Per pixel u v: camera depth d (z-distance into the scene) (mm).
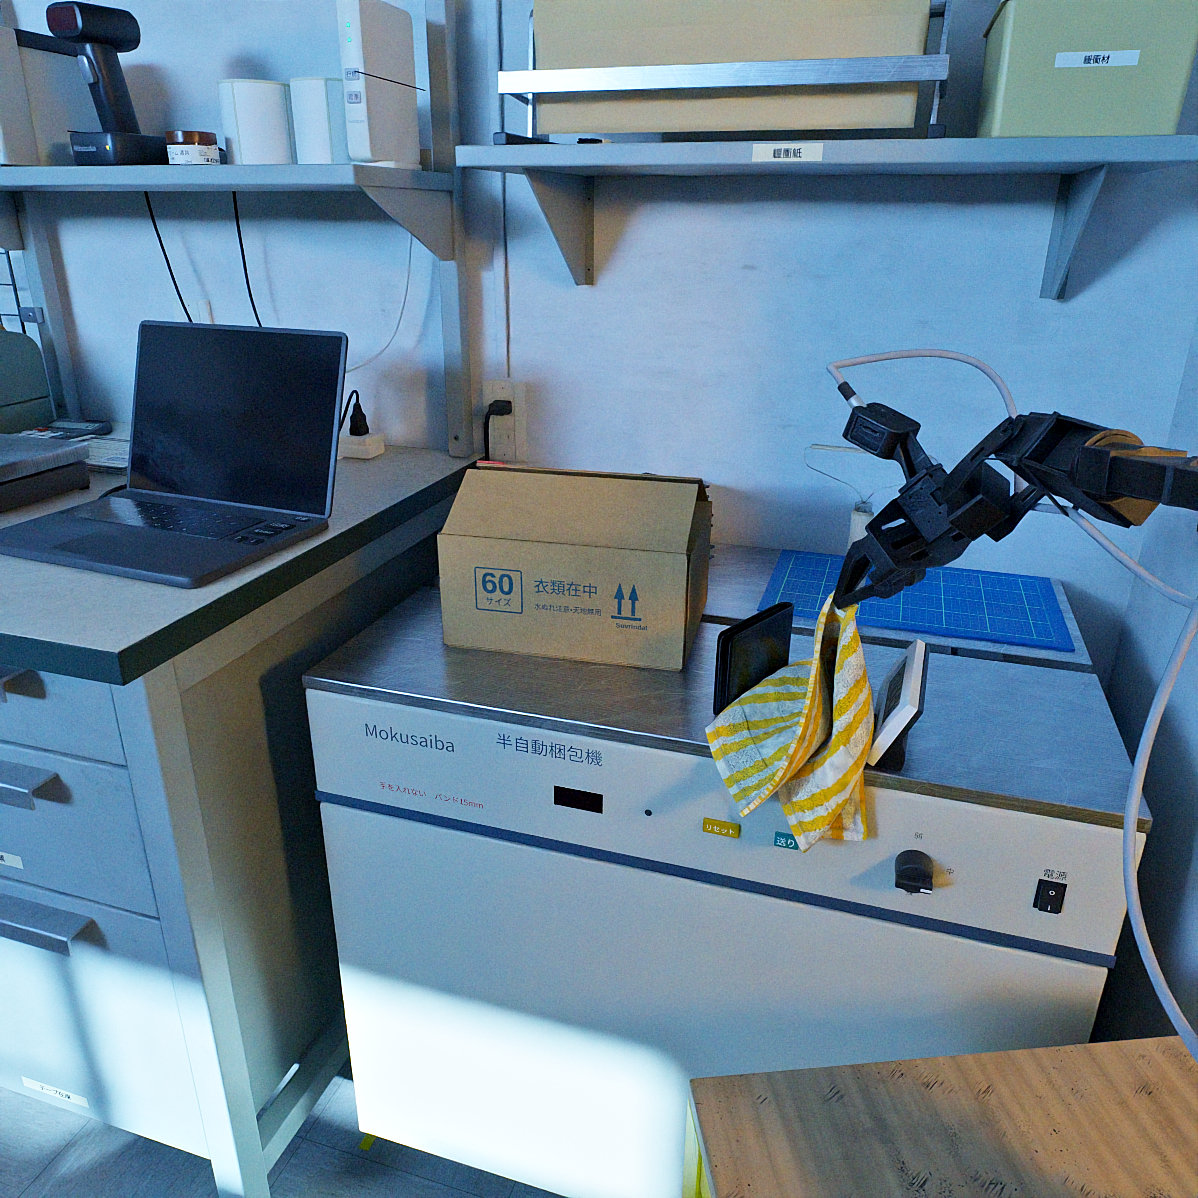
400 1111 1195
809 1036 947
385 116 1179
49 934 992
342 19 1108
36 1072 1167
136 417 1201
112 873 976
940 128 936
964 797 802
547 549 981
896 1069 602
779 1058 970
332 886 1084
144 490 1202
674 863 921
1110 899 794
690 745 867
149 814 917
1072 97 905
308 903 1249
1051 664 1038
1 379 1525
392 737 975
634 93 1062
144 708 865
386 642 1061
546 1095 1099
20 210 1532
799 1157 545
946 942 859
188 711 979
